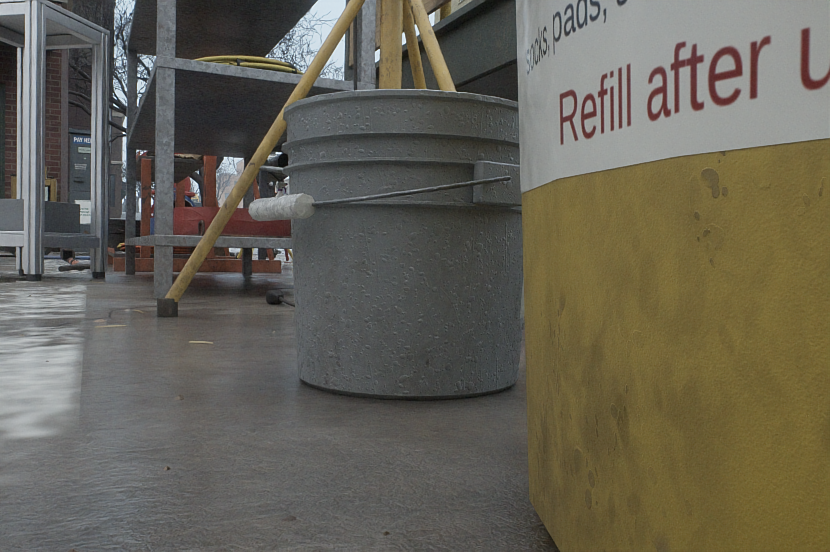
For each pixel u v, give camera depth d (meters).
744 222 0.152
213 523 0.287
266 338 0.879
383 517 0.297
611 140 0.191
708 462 0.163
